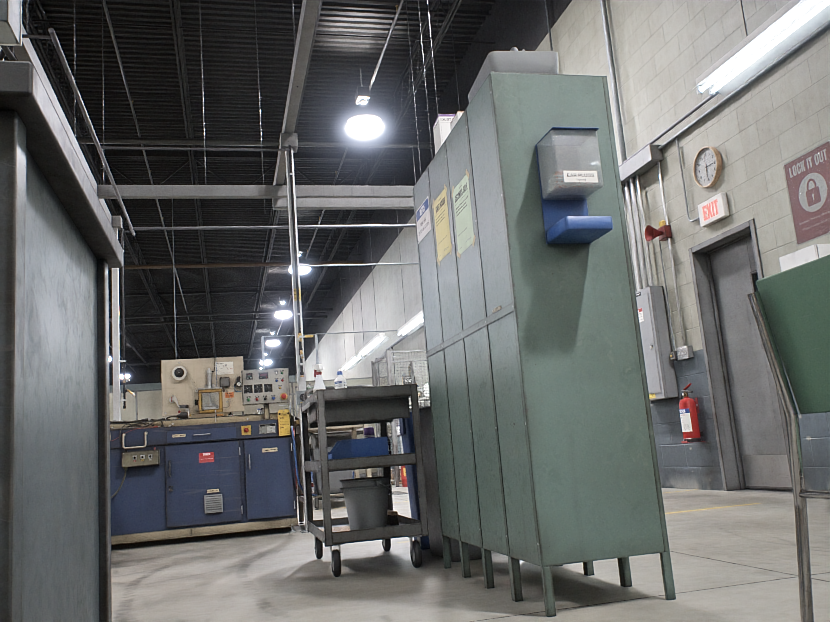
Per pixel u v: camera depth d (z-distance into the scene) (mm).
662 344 7325
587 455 2562
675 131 7155
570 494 2523
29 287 807
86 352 1128
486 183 2841
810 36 5442
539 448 2529
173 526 5856
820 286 1295
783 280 1374
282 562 4272
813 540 3536
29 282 808
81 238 1121
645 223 7616
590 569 3103
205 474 5978
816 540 3529
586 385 2609
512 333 2639
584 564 3121
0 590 654
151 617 2965
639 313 7594
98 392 1217
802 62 5583
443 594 2952
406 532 3636
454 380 3326
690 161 6945
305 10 4738
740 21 6222
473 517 3134
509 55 2854
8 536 663
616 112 8028
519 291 2619
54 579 872
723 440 6667
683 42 6985
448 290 3365
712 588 2664
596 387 2616
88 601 1073
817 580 2656
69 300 1016
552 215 2695
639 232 7701
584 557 2494
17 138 731
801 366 1380
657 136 7294
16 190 721
